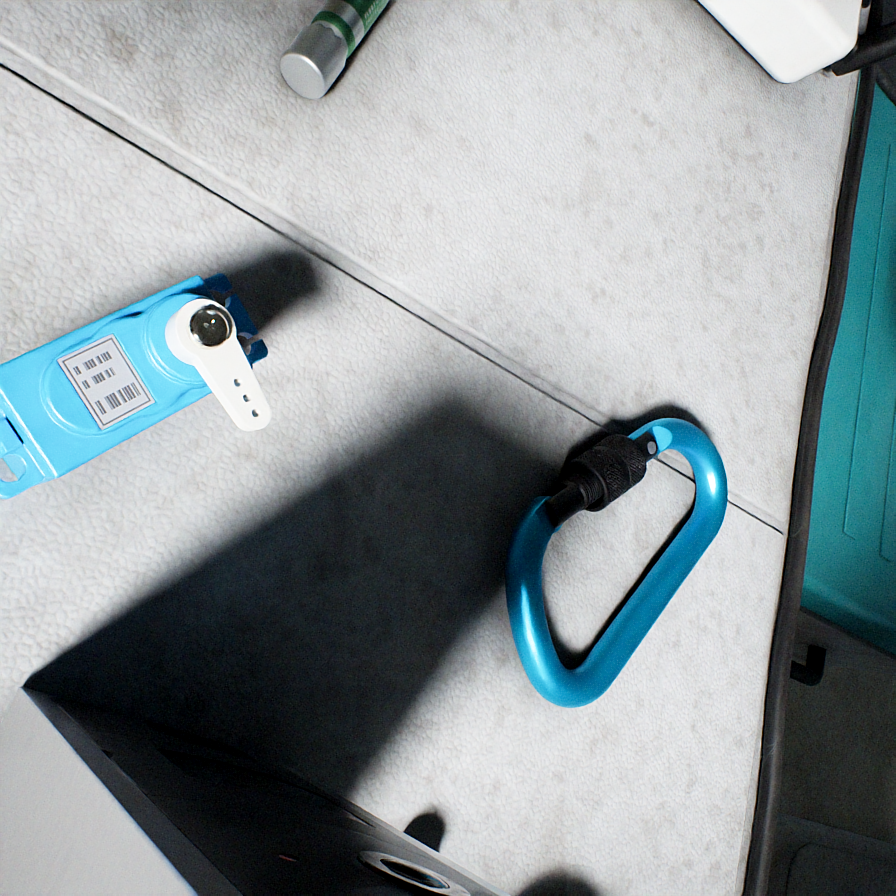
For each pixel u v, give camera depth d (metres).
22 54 0.168
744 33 0.311
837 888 0.591
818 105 0.362
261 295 0.193
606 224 0.270
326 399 0.201
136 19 0.182
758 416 0.313
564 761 0.237
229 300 0.157
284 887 0.074
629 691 0.256
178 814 0.091
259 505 0.188
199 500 0.180
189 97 0.188
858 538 0.814
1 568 0.156
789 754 1.546
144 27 0.183
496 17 0.249
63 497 0.164
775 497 0.314
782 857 0.561
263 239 0.195
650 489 0.271
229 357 0.135
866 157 0.901
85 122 0.173
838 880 0.593
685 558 0.262
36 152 0.167
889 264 0.910
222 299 0.188
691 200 0.300
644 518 0.268
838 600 0.787
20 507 0.159
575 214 0.262
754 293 0.319
